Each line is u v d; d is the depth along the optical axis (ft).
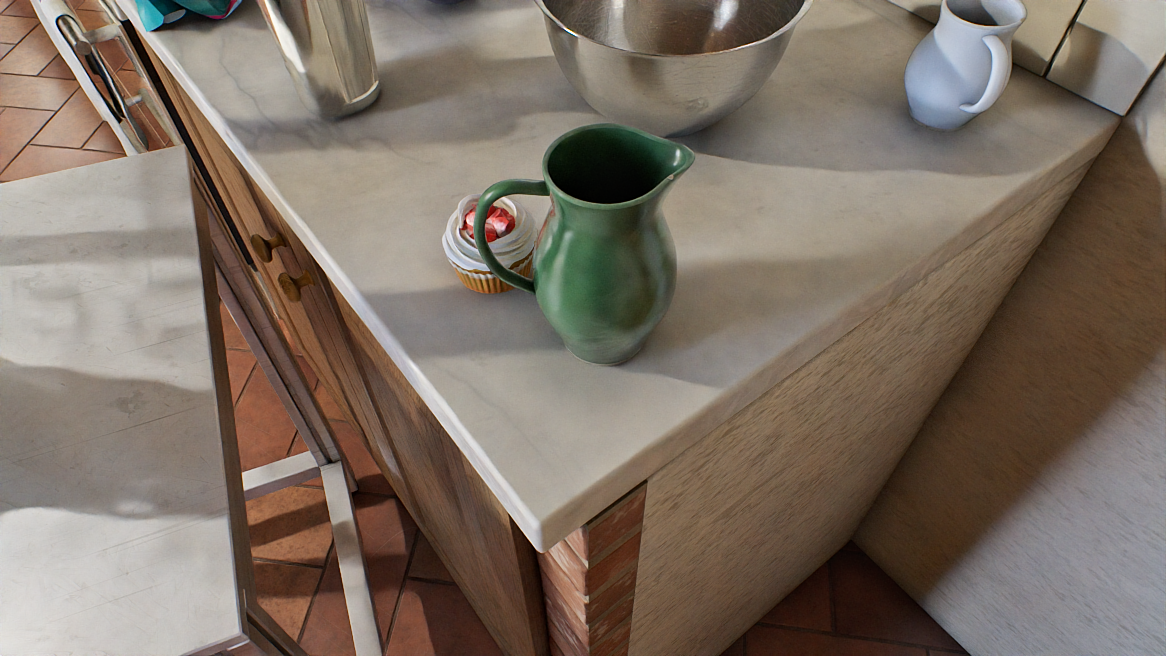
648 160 1.446
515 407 1.638
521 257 1.761
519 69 2.406
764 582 3.534
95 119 7.085
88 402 2.127
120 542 1.878
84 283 2.397
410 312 1.804
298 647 2.190
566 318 1.516
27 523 1.913
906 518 3.995
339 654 4.175
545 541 1.526
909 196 2.026
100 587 1.812
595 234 1.373
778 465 2.315
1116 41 2.124
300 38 2.034
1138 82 2.130
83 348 2.242
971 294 2.454
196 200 2.690
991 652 3.982
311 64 2.097
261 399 5.192
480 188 2.068
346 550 4.053
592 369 1.697
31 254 2.475
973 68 2.005
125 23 3.598
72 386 2.161
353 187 2.076
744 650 4.167
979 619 3.925
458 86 2.354
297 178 2.100
